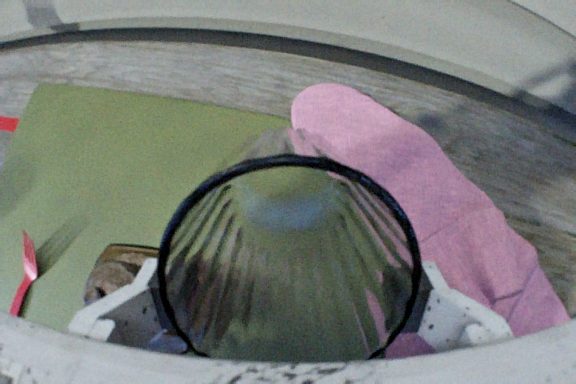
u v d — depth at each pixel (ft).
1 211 0.924
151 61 1.040
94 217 0.891
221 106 0.957
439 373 0.173
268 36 1.255
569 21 0.614
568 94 0.908
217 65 1.011
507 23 0.796
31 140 0.991
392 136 0.868
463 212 0.832
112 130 0.965
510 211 0.831
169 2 1.111
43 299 0.830
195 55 1.030
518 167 0.864
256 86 0.979
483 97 1.195
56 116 1.006
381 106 0.928
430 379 0.170
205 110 0.957
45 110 1.021
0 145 1.017
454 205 0.833
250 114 0.943
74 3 1.132
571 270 0.762
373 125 0.908
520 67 0.929
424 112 0.927
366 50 1.192
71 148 0.962
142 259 0.472
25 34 1.410
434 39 0.990
